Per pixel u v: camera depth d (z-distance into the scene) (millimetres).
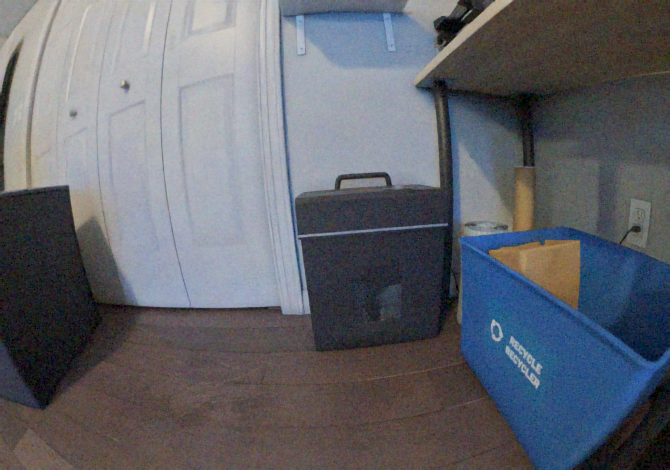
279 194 765
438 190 572
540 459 219
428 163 773
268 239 837
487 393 436
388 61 689
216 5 620
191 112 721
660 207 273
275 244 804
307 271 600
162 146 739
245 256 847
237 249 840
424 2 631
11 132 548
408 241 594
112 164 740
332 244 587
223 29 652
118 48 613
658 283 241
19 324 267
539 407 260
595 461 164
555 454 191
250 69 700
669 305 200
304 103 713
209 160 766
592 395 162
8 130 535
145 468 247
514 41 332
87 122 673
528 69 447
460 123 745
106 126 692
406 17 648
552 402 233
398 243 594
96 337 630
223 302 885
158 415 391
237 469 305
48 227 482
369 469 315
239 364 605
